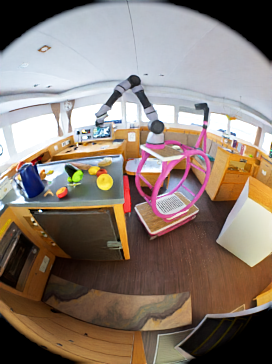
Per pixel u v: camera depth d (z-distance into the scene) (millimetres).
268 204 522
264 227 520
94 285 814
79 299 647
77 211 571
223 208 1565
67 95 1437
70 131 2243
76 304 590
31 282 495
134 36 331
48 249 872
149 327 420
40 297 511
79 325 322
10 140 1013
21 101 757
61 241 739
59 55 378
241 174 1333
